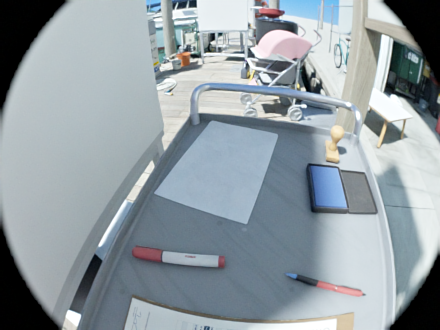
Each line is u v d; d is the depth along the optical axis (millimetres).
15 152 193
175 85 2980
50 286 252
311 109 2370
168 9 3917
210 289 249
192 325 206
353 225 306
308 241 295
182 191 377
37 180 251
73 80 294
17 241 190
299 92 484
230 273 267
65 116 300
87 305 192
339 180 365
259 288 248
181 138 492
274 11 2006
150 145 652
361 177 382
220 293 245
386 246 252
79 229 370
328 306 213
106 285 240
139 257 271
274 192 371
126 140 516
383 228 279
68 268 321
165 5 3812
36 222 246
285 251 287
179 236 312
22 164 212
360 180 377
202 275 265
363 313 189
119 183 513
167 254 271
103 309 209
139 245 297
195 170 415
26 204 224
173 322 207
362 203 334
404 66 2662
